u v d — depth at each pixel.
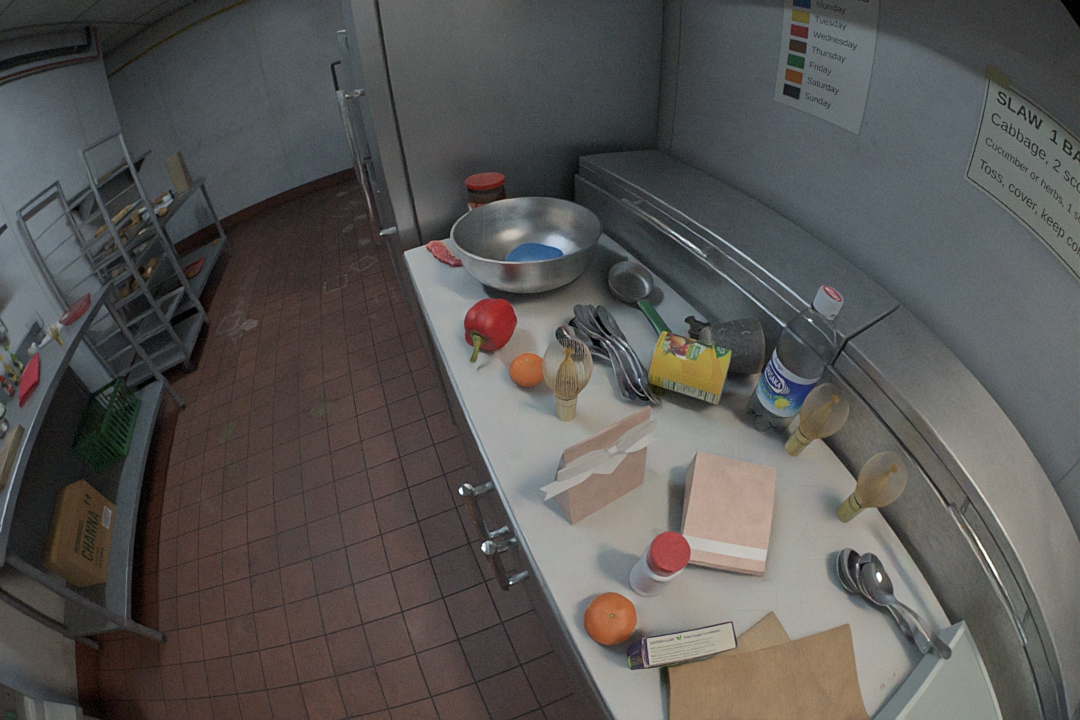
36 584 0.622
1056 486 0.208
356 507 1.430
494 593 1.210
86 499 0.921
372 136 0.801
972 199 0.292
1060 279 0.169
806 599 0.343
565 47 0.701
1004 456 0.261
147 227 1.785
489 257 0.791
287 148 3.506
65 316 1.011
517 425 0.531
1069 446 0.184
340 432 1.672
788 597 0.349
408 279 1.080
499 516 0.910
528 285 0.647
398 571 1.264
